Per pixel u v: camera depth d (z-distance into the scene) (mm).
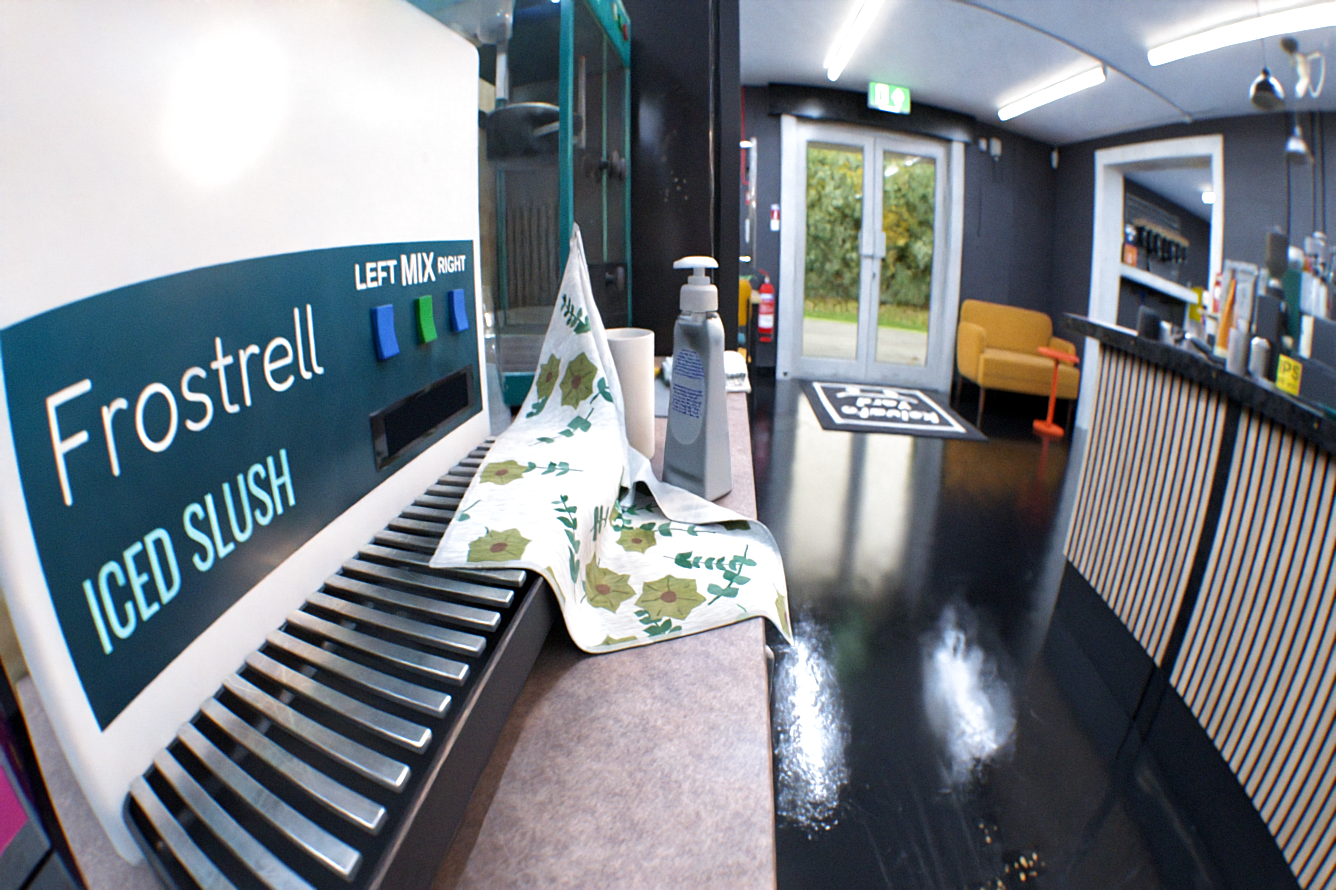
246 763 141
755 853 169
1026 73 2469
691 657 273
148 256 100
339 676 162
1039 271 4033
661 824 182
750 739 221
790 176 4198
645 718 233
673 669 264
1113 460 1161
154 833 86
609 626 294
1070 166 3437
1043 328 3991
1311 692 275
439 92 294
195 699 125
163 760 96
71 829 71
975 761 1009
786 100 3968
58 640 59
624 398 497
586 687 251
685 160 966
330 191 205
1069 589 1388
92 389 79
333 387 225
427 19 262
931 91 3423
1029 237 3966
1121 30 1418
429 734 146
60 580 63
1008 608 1529
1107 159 2826
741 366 808
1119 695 1022
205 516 139
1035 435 3342
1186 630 759
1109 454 1184
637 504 440
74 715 61
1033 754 974
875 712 1214
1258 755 408
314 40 168
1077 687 1125
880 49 2887
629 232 962
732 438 599
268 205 163
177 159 105
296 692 148
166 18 79
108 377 87
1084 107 2531
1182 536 813
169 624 115
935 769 1018
